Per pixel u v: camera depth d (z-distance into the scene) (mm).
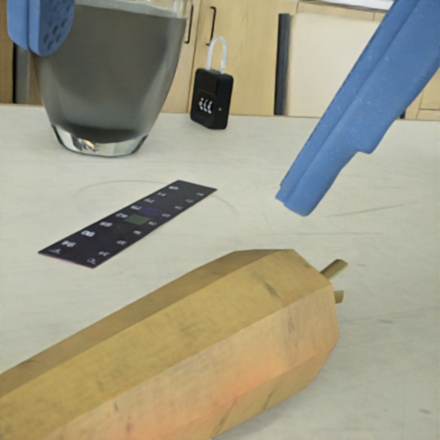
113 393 102
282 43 1023
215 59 2673
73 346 110
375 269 231
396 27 129
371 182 351
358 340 179
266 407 133
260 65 2789
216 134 414
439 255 254
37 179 273
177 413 110
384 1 2962
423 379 164
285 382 131
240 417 127
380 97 141
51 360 106
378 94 141
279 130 458
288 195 179
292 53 1039
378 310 199
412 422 146
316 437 136
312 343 133
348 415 145
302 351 131
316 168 166
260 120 485
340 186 334
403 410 150
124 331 112
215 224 251
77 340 113
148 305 122
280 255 139
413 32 127
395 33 130
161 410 107
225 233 243
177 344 113
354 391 154
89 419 99
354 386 156
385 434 141
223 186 303
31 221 227
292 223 266
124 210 250
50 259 200
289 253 142
